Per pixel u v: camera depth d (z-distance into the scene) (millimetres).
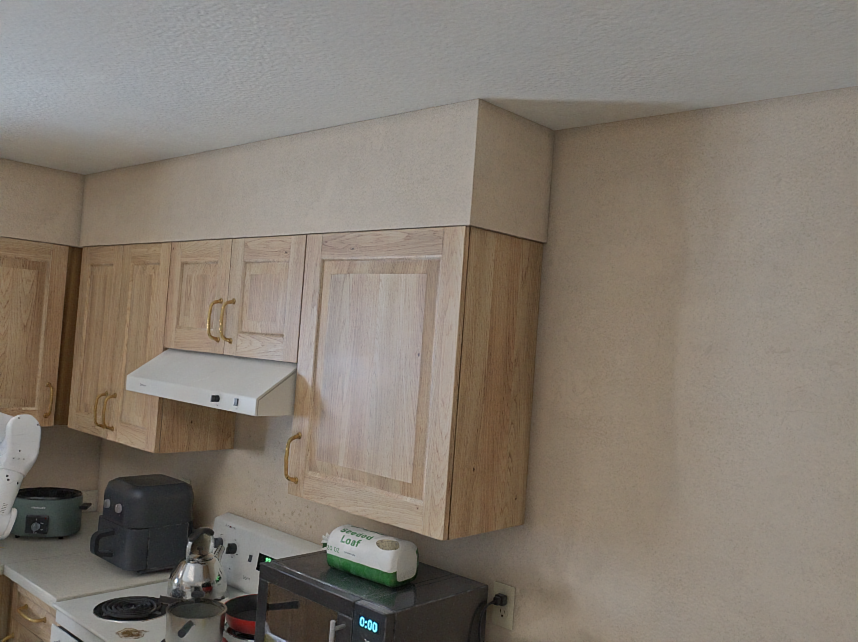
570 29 1476
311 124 2294
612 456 1984
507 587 2164
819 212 1694
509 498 2093
